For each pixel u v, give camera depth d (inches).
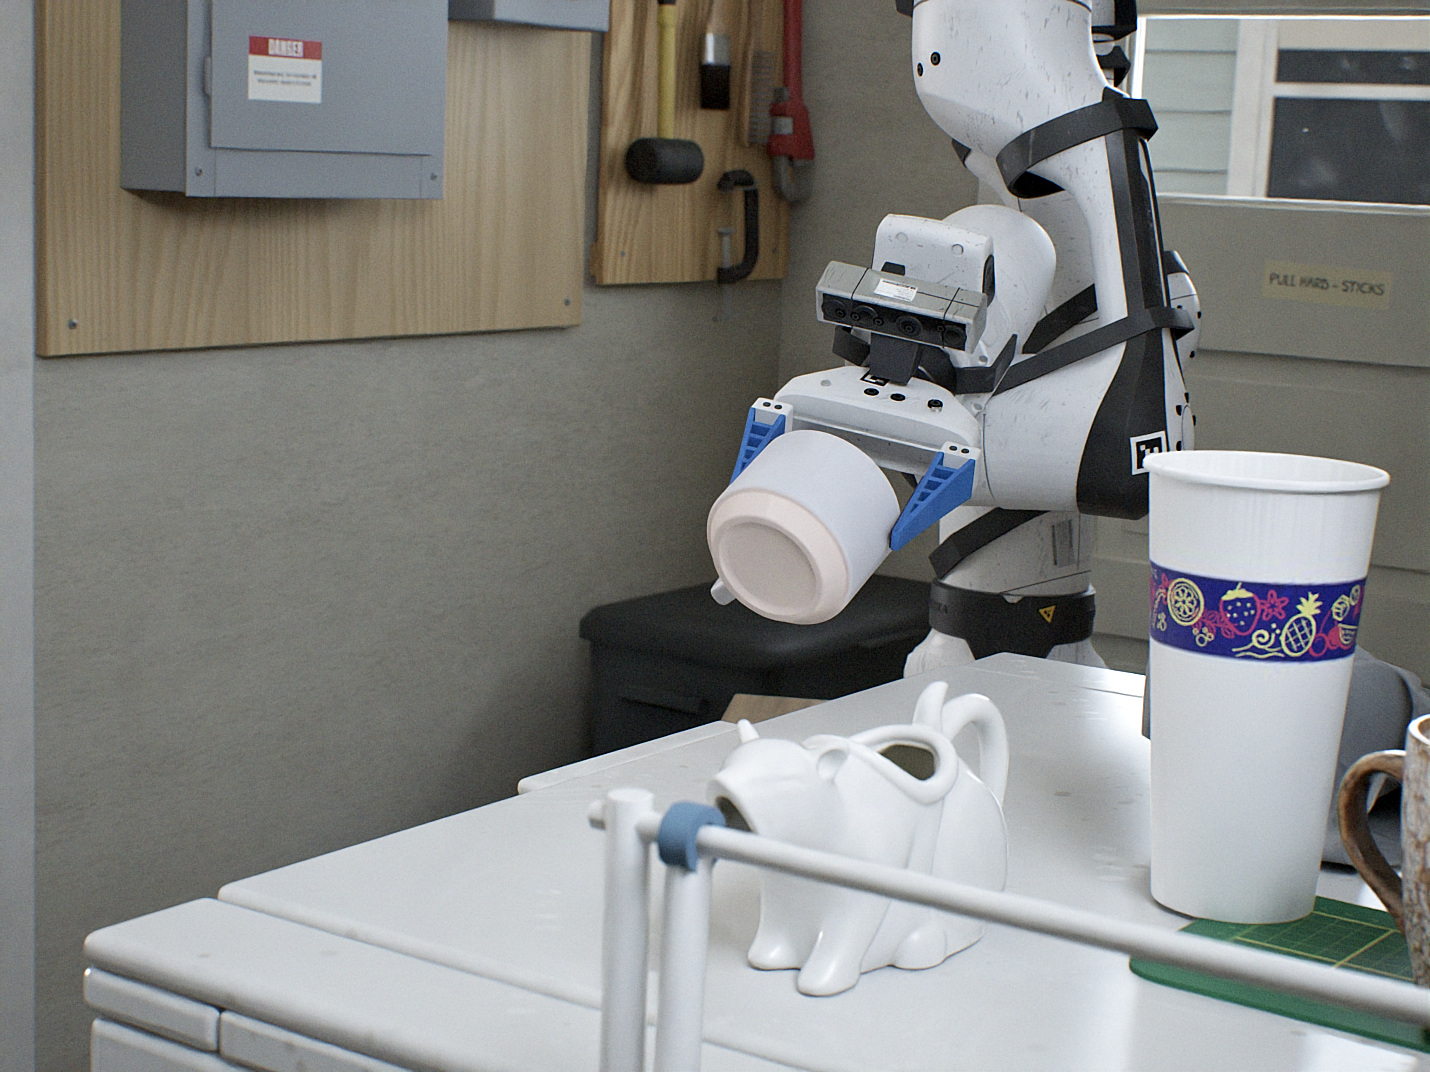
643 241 120.65
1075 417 56.60
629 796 26.33
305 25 94.40
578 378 119.14
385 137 98.90
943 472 50.41
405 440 109.23
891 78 128.03
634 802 26.20
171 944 33.28
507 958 33.05
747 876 37.25
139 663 97.68
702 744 45.40
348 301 104.03
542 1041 30.27
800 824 31.18
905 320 51.50
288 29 93.67
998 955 34.04
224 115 91.50
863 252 130.13
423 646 112.02
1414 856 30.59
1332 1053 30.79
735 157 126.35
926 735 34.36
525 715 119.00
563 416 118.53
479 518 114.21
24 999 94.08
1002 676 52.52
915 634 119.50
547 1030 30.65
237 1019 32.07
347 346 105.36
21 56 88.41
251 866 104.46
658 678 114.43
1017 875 37.90
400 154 100.02
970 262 52.91
